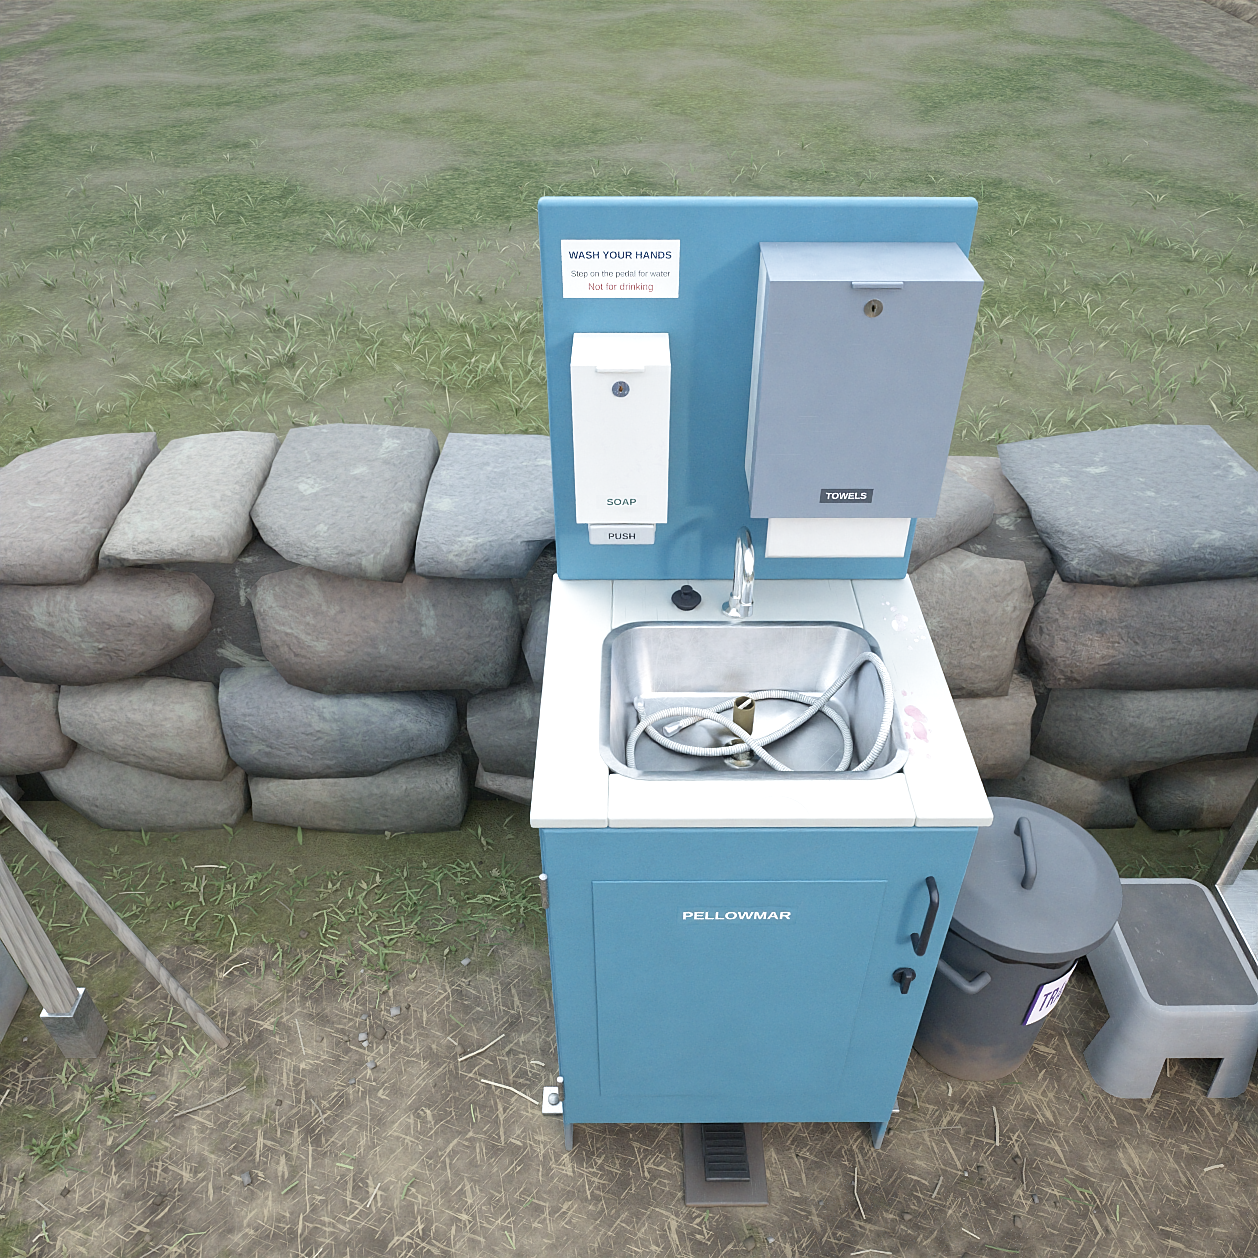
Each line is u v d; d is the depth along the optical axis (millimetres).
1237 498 2032
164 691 2197
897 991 1523
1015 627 2097
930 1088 1937
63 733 2220
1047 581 2100
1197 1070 1964
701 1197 1775
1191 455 2166
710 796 1316
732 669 1612
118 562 1989
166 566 2068
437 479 2107
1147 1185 1801
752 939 1439
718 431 1508
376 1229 1745
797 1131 1875
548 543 1981
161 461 2174
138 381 4196
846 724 1568
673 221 1325
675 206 1314
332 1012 2056
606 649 1536
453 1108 1906
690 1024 1569
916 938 1429
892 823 1297
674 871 1353
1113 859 2352
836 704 1615
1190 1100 1919
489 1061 1977
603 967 1478
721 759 1525
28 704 2240
